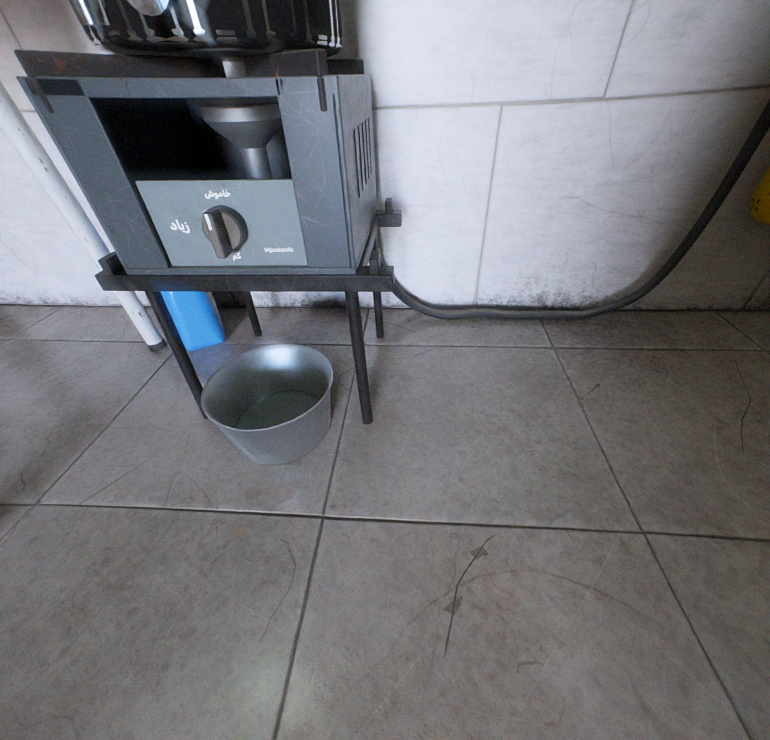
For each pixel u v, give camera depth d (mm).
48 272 644
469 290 612
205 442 417
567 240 548
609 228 533
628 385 470
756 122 422
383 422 434
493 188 509
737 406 436
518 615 275
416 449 401
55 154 522
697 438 401
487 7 398
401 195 523
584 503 345
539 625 270
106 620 282
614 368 498
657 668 251
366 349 550
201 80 232
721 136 458
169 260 333
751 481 359
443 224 546
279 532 331
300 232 295
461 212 533
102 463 398
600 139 465
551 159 482
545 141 470
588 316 583
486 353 533
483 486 362
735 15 395
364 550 317
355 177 296
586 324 585
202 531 334
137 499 362
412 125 468
